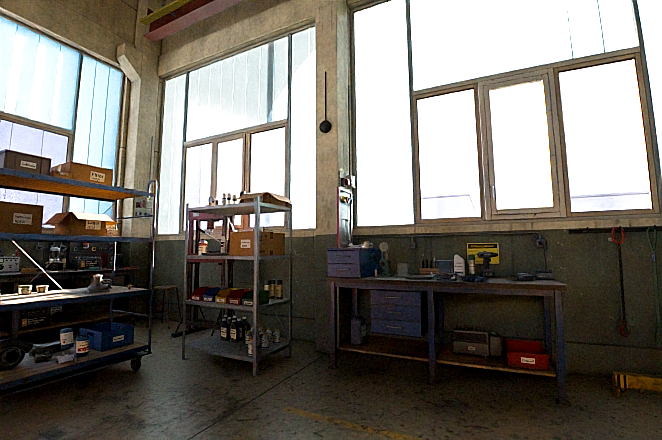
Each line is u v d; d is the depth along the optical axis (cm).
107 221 294.2
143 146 554.5
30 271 373.0
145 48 563.0
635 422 197.1
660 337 257.5
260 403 237.2
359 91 412.5
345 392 255.7
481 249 325.2
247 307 301.4
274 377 287.1
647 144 277.2
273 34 476.5
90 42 501.6
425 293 296.1
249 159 481.6
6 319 398.8
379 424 207.1
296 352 358.5
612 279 275.8
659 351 256.9
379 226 384.0
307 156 439.4
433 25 376.3
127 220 535.6
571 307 287.7
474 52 353.2
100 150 525.7
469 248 330.4
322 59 388.0
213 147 517.4
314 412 223.7
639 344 263.4
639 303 265.9
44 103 455.4
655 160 273.4
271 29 469.3
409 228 360.0
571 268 290.3
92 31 504.5
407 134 380.0
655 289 257.3
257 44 495.2
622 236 269.2
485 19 350.5
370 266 329.6
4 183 253.7
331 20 387.1
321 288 363.3
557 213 303.3
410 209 371.3
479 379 276.7
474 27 355.2
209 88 538.1
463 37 359.8
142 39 563.1
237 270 464.8
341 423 208.9
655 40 281.3
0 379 210.4
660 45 279.4
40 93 451.0
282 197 344.0
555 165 306.7
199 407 230.0
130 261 524.8
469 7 359.3
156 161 576.2
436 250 345.2
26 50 436.0
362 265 309.3
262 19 479.1
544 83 316.1
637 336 264.5
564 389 227.9
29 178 237.9
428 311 275.4
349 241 336.8
